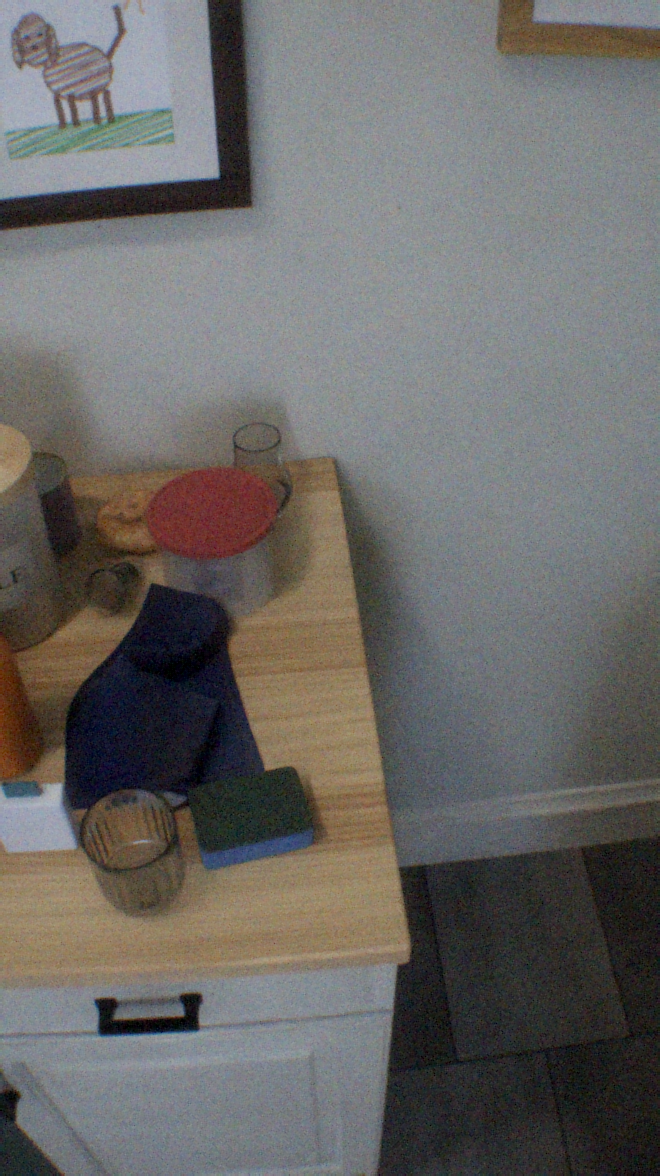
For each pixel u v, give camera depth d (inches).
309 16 34.52
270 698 38.39
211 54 34.59
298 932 31.65
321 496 46.58
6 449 36.85
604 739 66.67
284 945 31.33
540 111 37.79
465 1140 59.46
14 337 42.55
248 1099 43.00
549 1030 64.57
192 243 40.52
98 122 36.00
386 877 33.01
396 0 34.34
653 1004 65.47
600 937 69.29
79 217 38.28
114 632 40.84
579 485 51.38
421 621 57.12
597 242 42.03
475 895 72.03
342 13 34.54
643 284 43.61
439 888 72.51
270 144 37.92
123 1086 40.82
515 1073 62.53
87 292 41.51
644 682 62.95
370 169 39.02
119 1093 41.43
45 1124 43.98
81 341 43.08
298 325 43.67
